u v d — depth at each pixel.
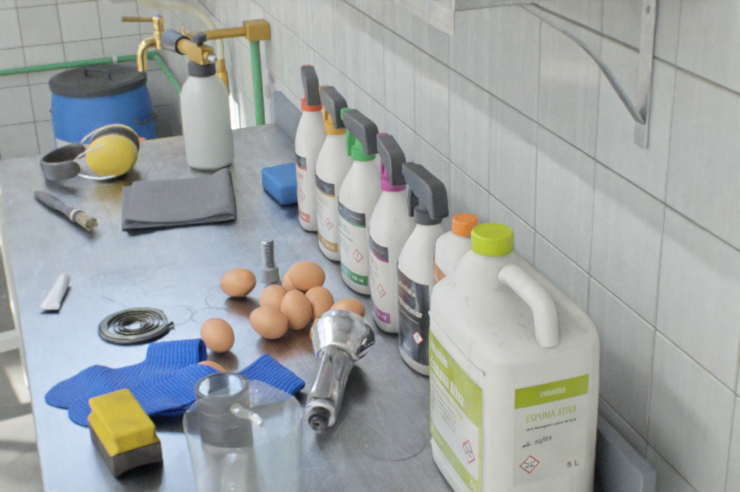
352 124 1.663
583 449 1.191
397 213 1.556
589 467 1.211
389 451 1.359
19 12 4.391
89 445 1.392
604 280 1.391
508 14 1.524
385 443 1.374
